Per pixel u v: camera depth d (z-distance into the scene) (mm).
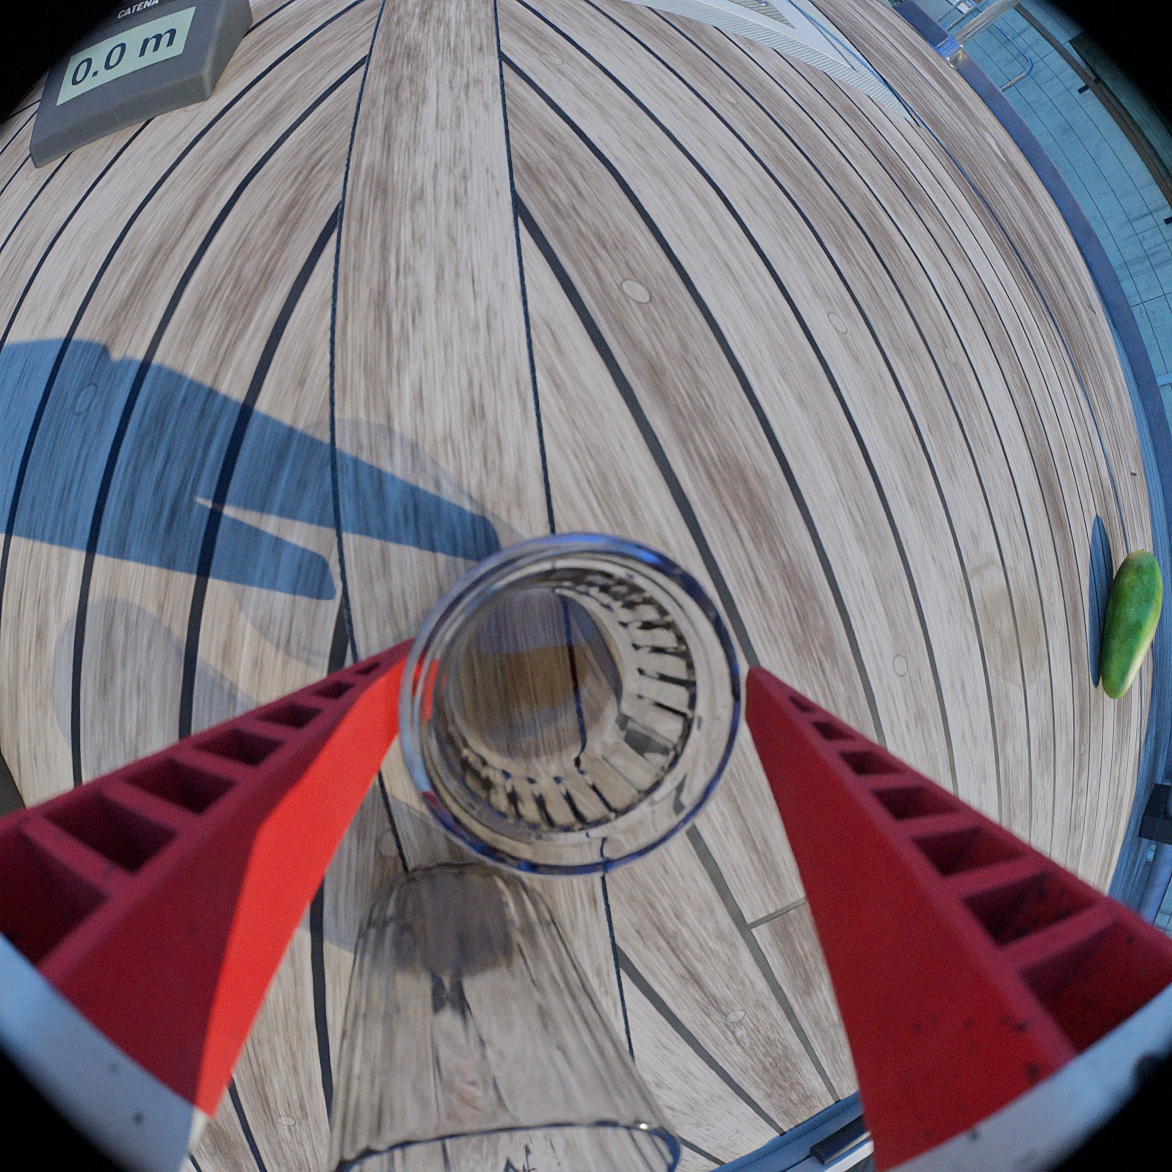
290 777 54
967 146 279
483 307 142
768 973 173
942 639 202
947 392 210
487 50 139
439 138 135
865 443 187
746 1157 183
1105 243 986
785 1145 194
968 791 215
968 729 212
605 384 153
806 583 175
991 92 333
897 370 197
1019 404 241
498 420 143
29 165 69
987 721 218
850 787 58
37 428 94
